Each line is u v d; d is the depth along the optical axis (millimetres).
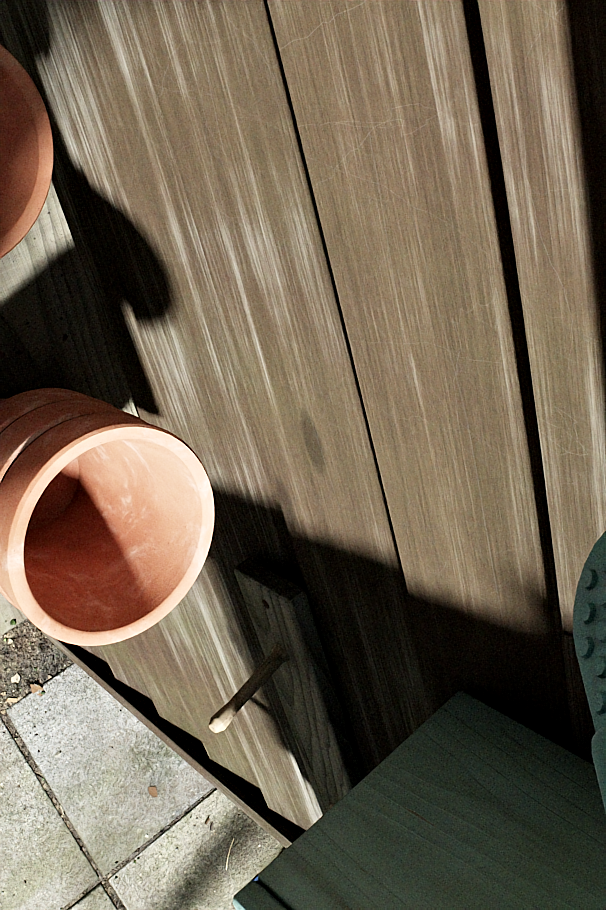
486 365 439
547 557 481
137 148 565
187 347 647
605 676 124
